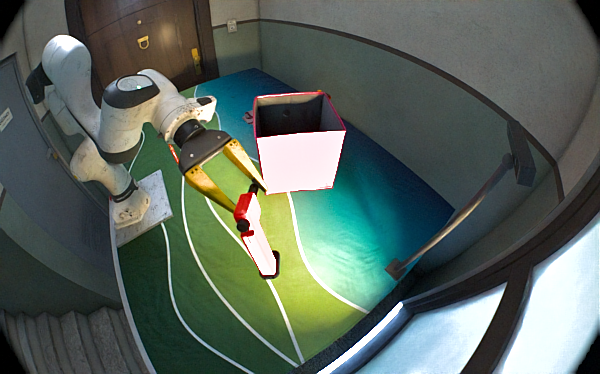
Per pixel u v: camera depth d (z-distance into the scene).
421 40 0.636
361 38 0.873
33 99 0.147
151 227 0.664
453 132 0.741
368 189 0.822
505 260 0.456
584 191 0.144
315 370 0.942
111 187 0.537
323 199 0.786
